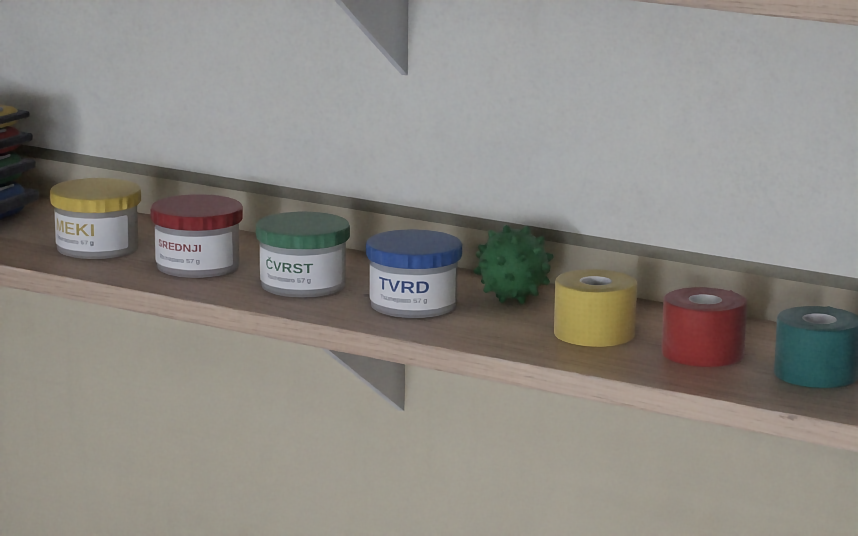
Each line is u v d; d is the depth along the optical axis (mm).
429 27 2250
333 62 2310
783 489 2197
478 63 2234
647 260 2203
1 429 2637
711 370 2018
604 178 2203
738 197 2144
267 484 2480
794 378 1985
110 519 2595
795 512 2197
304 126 2345
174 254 2239
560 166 2221
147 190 2456
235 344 2453
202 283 2228
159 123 2428
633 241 2205
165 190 2445
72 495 2612
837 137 2084
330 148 2337
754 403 1940
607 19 2160
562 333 2083
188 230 2225
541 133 2222
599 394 1996
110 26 2425
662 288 2203
